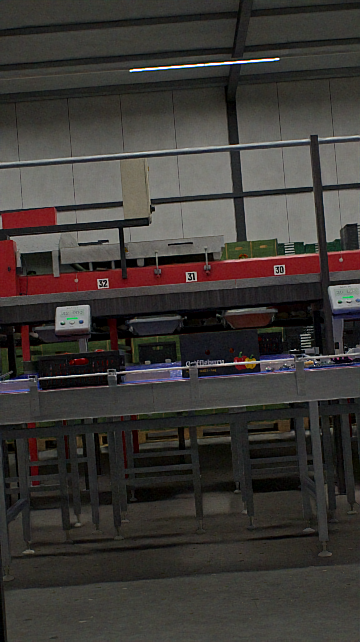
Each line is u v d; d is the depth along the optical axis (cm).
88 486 866.2
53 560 561.7
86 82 1937.6
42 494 862.5
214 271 925.8
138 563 535.2
